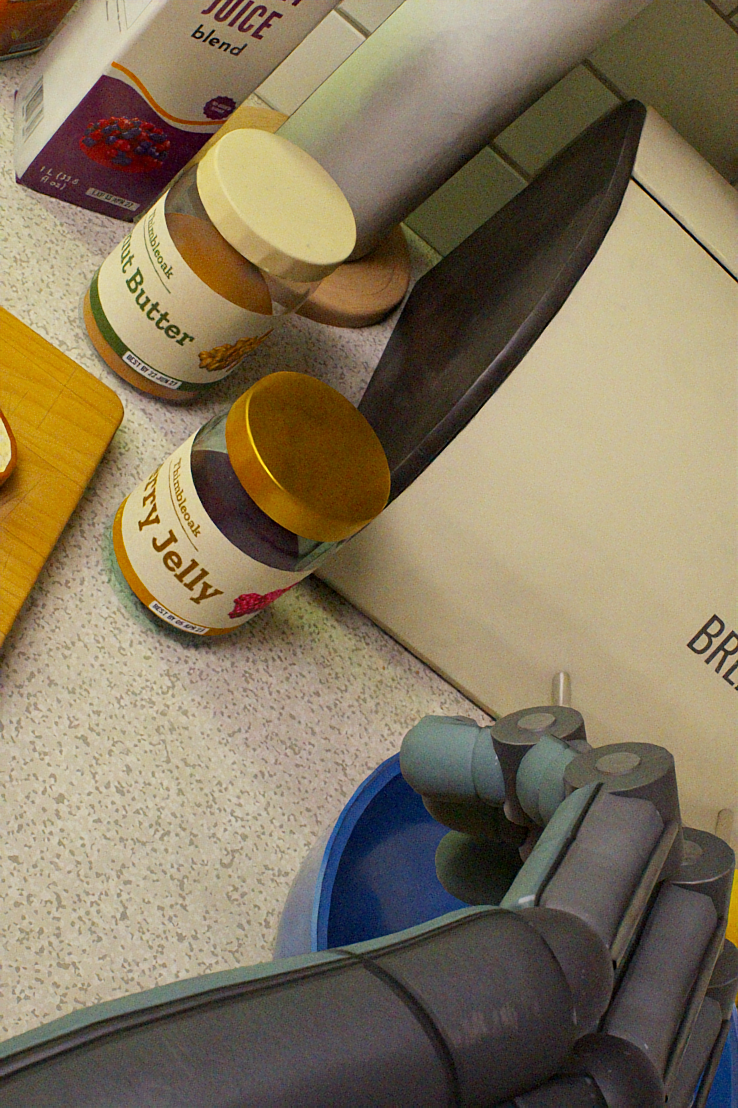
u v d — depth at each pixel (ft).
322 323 2.611
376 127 2.407
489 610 2.237
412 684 2.307
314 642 2.214
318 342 2.579
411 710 2.277
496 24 2.232
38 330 2.155
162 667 2.002
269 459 1.800
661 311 2.219
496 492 2.157
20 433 1.939
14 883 1.690
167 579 1.934
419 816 2.026
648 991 0.658
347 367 2.597
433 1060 0.521
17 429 1.939
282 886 1.948
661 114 2.661
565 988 0.550
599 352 2.158
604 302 2.170
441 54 2.295
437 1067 0.521
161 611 1.972
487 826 0.862
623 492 2.187
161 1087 0.489
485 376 2.096
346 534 1.868
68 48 2.226
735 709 2.312
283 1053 0.506
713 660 2.278
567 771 0.708
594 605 2.230
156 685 1.980
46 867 1.730
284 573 1.902
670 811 0.690
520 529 2.179
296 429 1.859
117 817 1.834
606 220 2.189
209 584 1.916
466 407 2.099
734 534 2.246
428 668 2.349
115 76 2.113
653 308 2.211
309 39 2.737
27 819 1.746
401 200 2.524
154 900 1.807
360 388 2.592
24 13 2.293
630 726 2.324
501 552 2.189
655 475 2.196
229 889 1.890
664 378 2.203
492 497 2.159
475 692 2.333
